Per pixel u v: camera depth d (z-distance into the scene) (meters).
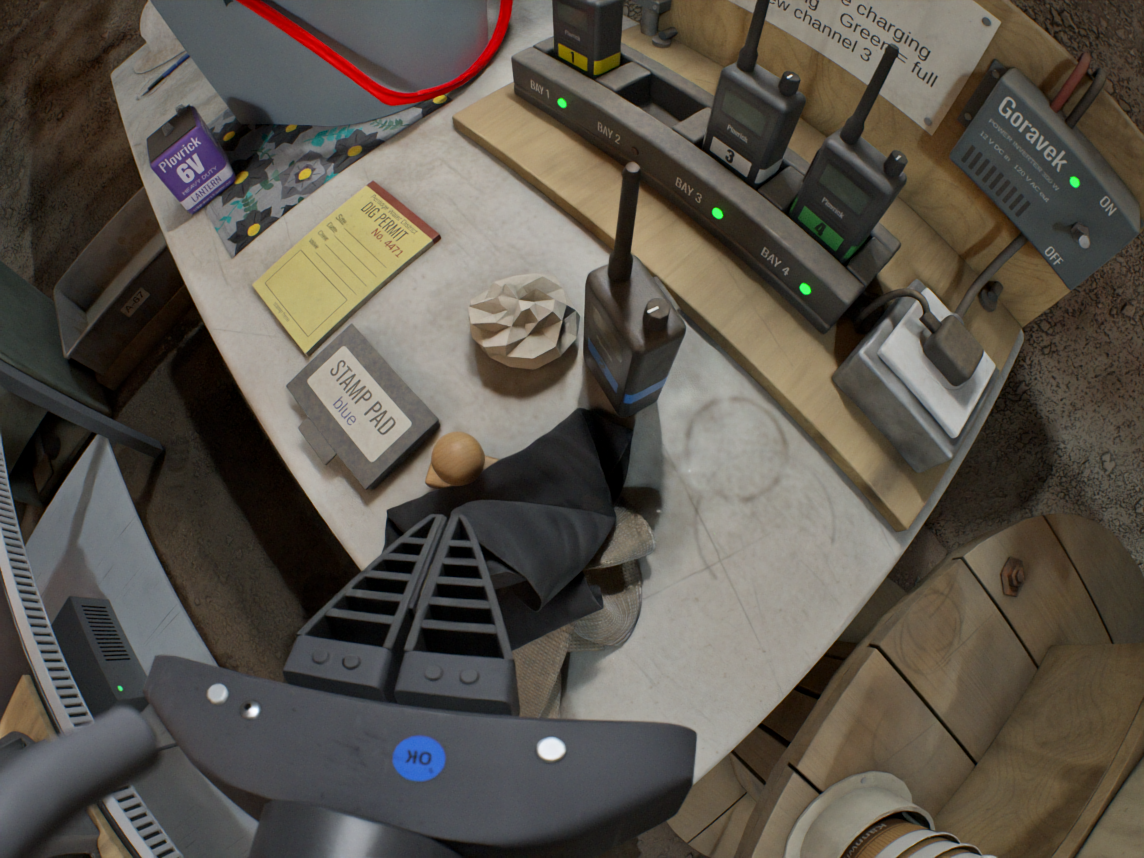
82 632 0.679
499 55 0.509
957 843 0.226
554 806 0.085
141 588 0.837
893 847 0.242
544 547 0.249
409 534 0.168
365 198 0.442
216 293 0.427
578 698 0.338
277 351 0.408
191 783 0.726
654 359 0.296
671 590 0.357
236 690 0.099
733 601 0.354
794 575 0.358
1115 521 0.721
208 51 0.359
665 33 0.474
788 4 0.351
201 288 0.430
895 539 0.363
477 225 0.437
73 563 0.844
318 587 1.069
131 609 0.824
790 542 0.364
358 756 0.090
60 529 0.865
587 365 0.401
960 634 0.376
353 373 0.384
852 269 0.347
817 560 0.360
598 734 0.099
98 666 0.664
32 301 0.927
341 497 0.375
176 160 0.382
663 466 0.380
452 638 0.132
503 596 0.320
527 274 0.384
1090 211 0.216
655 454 0.383
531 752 0.095
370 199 0.441
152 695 0.092
